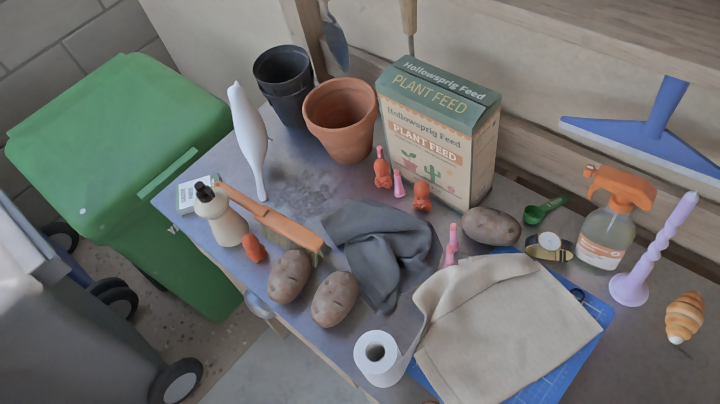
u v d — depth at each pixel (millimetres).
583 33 455
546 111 892
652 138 674
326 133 964
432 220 967
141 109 1299
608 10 461
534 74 851
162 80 1366
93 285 1839
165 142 1222
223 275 1686
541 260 882
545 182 1006
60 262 1136
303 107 1005
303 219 1018
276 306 915
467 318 827
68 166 1217
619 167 839
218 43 1702
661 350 765
